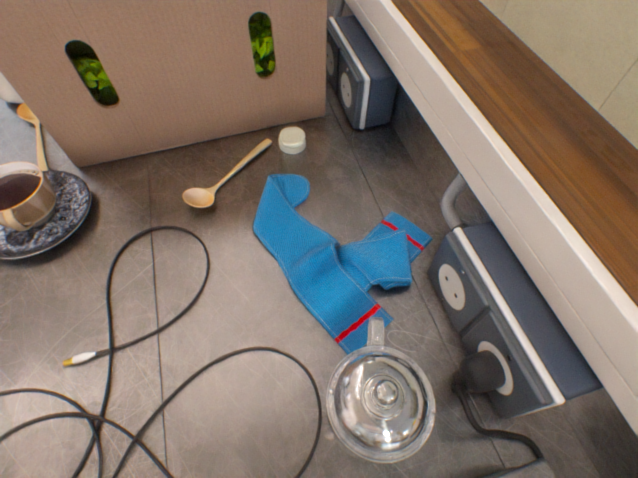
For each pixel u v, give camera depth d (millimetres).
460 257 366
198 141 571
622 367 272
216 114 542
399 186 530
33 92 440
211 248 471
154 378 386
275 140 578
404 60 474
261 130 590
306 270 434
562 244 298
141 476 339
